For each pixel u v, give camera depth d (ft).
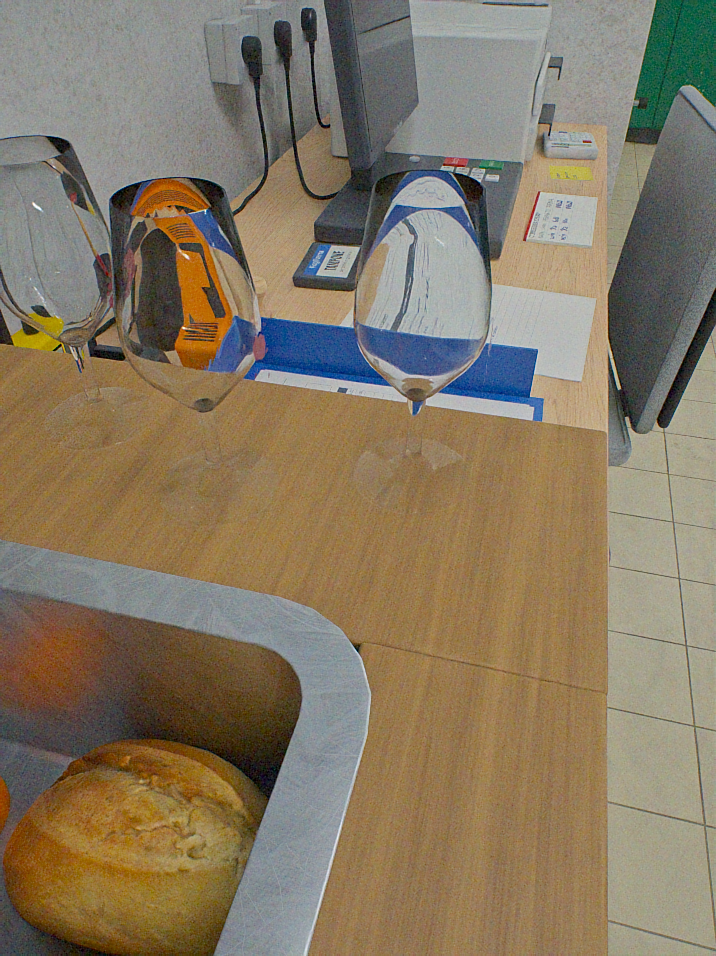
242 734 1.191
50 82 2.613
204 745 1.254
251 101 4.314
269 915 0.748
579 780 0.864
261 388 1.511
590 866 0.790
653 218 3.911
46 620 1.116
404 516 1.213
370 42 3.158
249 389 1.508
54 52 2.608
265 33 4.014
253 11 3.959
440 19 4.848
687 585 5.024
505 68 3.989
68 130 2.752
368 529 1.190
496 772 0.872
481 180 3.916
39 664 1.217
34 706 1.330
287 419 1.426
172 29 3.344
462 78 4.074
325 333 2.524
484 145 4.270
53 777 1.404
